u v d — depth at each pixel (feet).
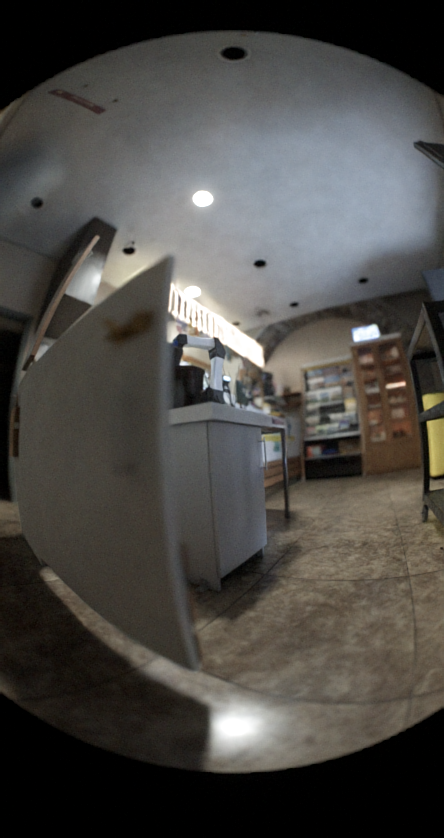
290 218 7.340
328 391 14.025
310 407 14.217
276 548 3.905
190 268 10.209
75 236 6.708
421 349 3.660
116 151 3.641
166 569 0.964
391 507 4.923
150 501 1.063
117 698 0.489
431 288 6.063
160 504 1.030
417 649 0.653
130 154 3.928
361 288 11.581
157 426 1.101
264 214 7.205
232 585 2.650
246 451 3.529
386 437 10.522
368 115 2.049
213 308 13.871
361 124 2.528
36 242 6.097
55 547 1.685
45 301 7.055
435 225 5.667
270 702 0.610
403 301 12.667
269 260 9.915
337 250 8.894
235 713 0.513
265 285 11.853
